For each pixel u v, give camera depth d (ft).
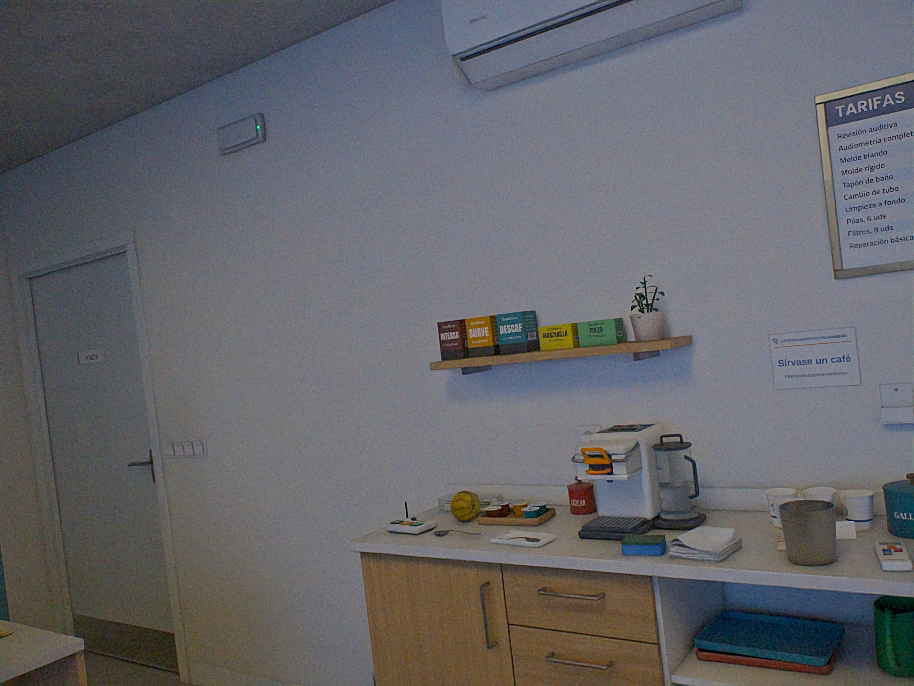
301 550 10.579
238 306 10.904
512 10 7.367
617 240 7.678
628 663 6.216
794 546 5.508
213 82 10.825
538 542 6.695
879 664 5.827
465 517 7.850
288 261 10.277
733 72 6.939
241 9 8.737
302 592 10.634
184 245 11.466
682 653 6.359
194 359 11.547
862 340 6.530
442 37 8.640
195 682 12.106
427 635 7.364
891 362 6.422
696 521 6.719
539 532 7.189
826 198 6.563
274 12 8.912
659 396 7.564
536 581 6.638
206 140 11.004
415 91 8.905
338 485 10.089
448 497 8.986
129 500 13.026
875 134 6.344
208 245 11.162
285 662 10.945
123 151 12.124
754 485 7.123
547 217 8.089
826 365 6.691
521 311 7.907
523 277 8.306
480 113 8.443
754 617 6.746
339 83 9.536
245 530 11.204
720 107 7.026
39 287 14.096
